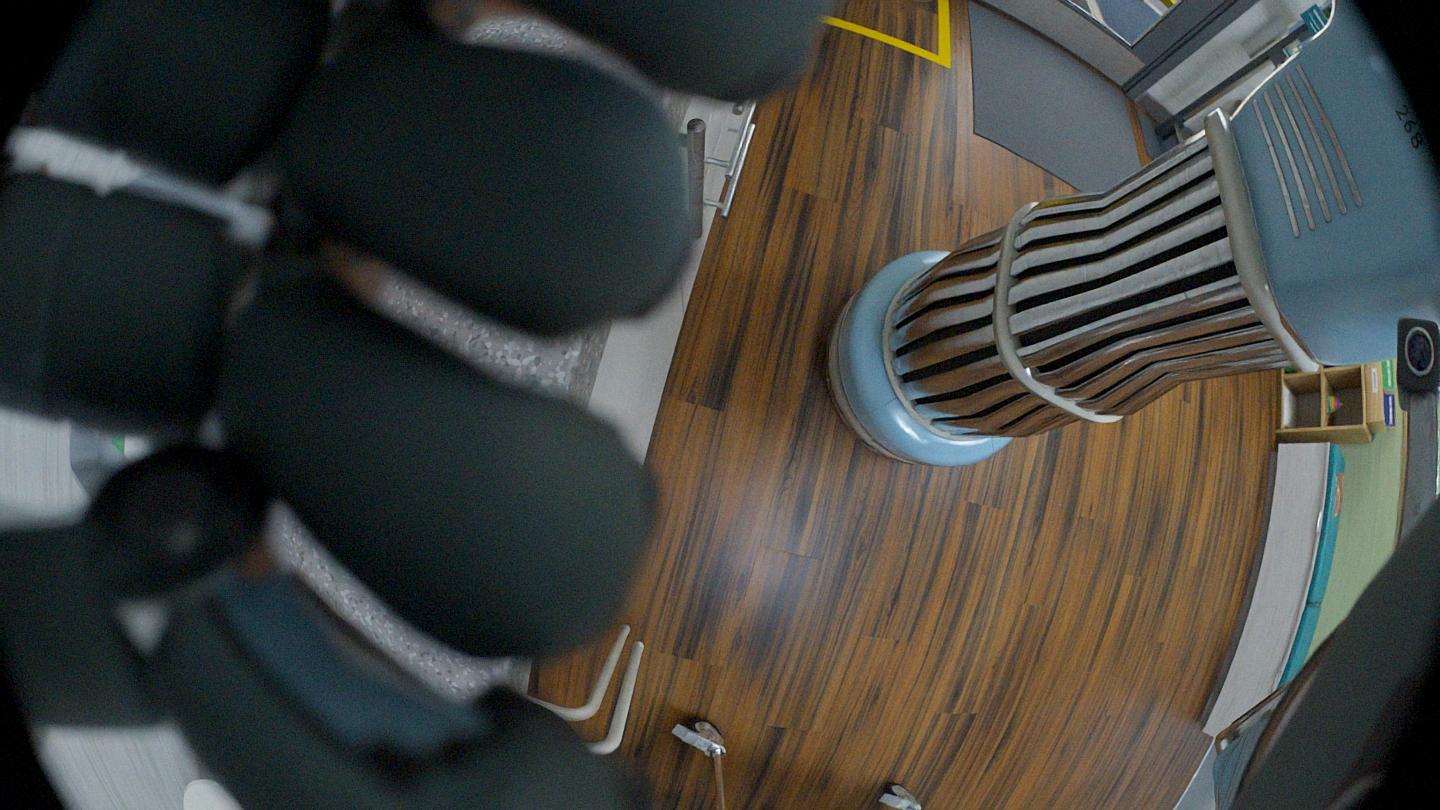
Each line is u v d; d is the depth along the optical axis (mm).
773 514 1059
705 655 1034
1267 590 983
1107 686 1076
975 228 1125
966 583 1071
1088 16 976
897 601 1061
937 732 1046
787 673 1040
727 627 1040
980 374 581
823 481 1068
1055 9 1038
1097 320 376
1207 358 286
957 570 1072
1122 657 1084
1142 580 1100
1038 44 1199
